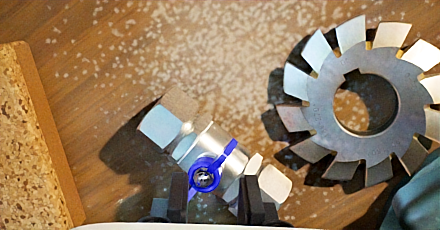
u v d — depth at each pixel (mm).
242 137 328
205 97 326
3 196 325
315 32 301
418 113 298
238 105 324
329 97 303
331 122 305
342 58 297
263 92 320
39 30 332
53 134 335
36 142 317
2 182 324
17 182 322
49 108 338
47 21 330
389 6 301
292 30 311
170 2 317
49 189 321
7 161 320
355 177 324
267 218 230
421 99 296
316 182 327
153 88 329
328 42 310
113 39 327
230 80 322
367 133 311
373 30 305
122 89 332
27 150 317
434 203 202
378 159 306
